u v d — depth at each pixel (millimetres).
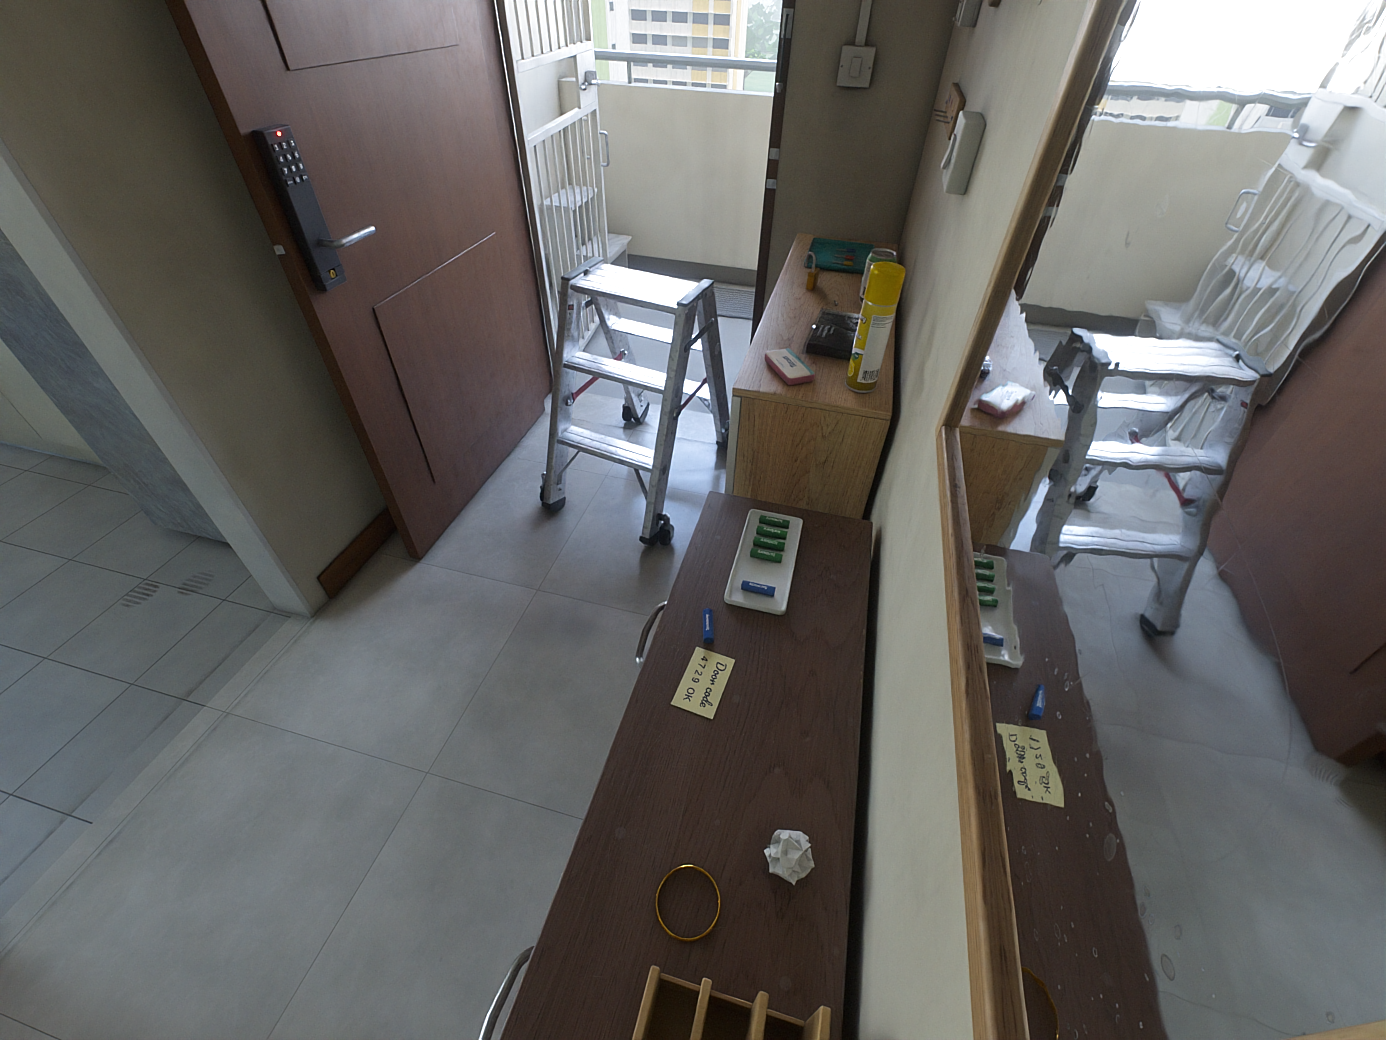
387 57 1437
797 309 1325
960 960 335
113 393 1558
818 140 1703
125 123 1108
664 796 654
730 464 1188
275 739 1500
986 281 593
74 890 1248
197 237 1267
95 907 1227
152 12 1115
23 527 2018
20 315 1448
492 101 1916
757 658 789
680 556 2007
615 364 1895
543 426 2547
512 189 2140
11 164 969
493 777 1446
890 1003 445
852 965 589
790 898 585
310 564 1735
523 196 2218
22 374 1898
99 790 1397
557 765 1472
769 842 622
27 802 1373
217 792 1401
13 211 1026
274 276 1454
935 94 1569
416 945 1195
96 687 1591
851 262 1533
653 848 615
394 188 1537
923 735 499
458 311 1885
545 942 553
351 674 1642
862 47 1523
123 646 1686
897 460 962
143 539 1993
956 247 804
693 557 920
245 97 1135
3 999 1116
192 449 1358
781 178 1791
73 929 1198
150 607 1788
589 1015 516
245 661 1662
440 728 1534
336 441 1741
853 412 1039
